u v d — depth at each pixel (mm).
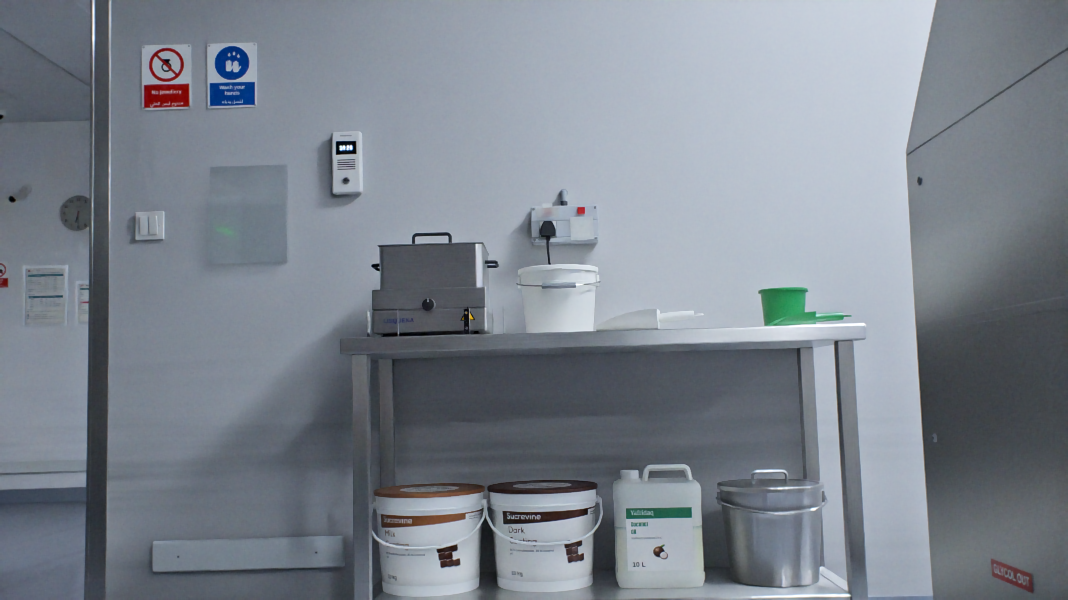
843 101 3123
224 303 3114
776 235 3093
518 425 3063
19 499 7720
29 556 4984
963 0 1233
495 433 3062
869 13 3144
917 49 3131
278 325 3105
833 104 3123
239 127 3159
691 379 3063
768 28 3147
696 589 2649
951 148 1278
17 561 4838
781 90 3130
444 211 3123
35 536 5735
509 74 3154
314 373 3090
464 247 2758
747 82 3135
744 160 3115
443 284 2751
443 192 3128
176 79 3173
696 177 3114
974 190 1213
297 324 3104
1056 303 1020
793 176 3107
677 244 3098
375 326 2695
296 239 3126
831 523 3018
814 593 2566
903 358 3054
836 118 3119
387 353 2641
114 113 3172
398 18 3177
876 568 3004
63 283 7850
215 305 3114
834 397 3048
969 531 1258
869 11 3144
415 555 2654
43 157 7941
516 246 3108
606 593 2625
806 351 2987
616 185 3117
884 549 3008
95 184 3148
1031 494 1093
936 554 1370
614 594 2610
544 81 3150
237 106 3162
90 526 3061
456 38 3167
